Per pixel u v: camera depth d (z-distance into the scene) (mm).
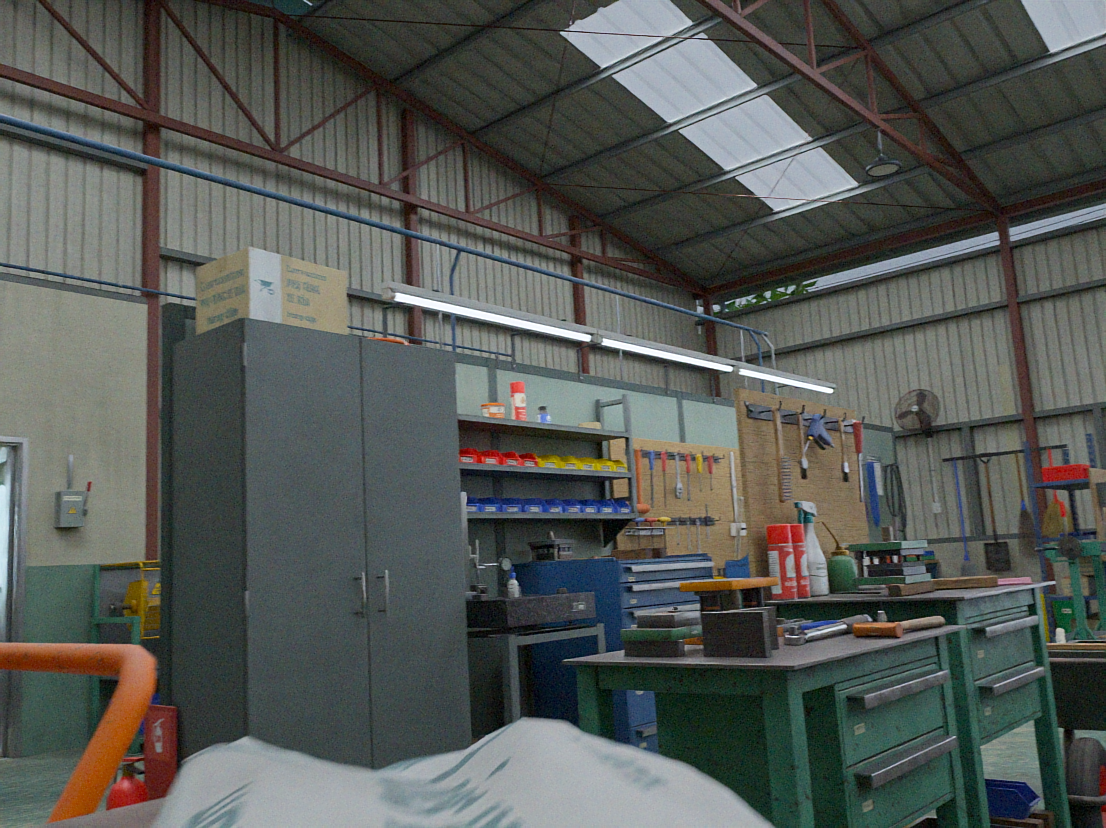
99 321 6954
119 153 3267
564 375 4814
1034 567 10093
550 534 4313
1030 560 10124
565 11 8363
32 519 6424
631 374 11889
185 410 3185
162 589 3173
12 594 6358
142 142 7508
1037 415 10189
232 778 179
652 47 8658
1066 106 9062
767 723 1628
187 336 3333
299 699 2935
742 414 2671
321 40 8709
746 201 11089
